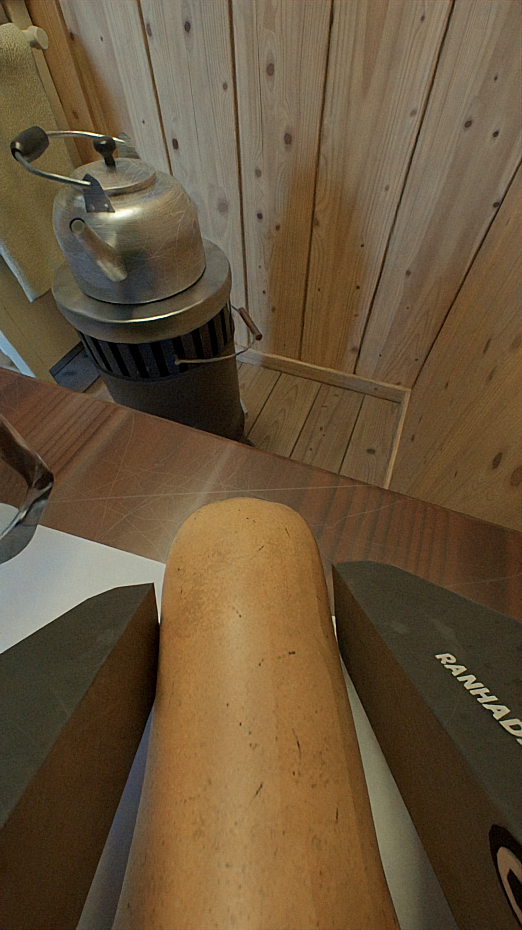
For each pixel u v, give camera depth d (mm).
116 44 641
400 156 618
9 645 117
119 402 581
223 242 866
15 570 131
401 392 1010
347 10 514
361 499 147
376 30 517
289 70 584
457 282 743
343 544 136
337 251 783
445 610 65
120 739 61
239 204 782
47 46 622
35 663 59
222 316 625
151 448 163
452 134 573
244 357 1133
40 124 649
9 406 178
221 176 750
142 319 420
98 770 53
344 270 810
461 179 612
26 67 598
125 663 67
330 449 953
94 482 153
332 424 1002
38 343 879
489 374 384
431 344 875
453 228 671
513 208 521
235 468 156
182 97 667
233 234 840
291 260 838
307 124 630
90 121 760
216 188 773
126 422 172
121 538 138
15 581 128
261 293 940
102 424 171
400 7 493
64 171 717
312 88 591
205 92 648
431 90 550
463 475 361
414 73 536
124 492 150
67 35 662
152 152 763
